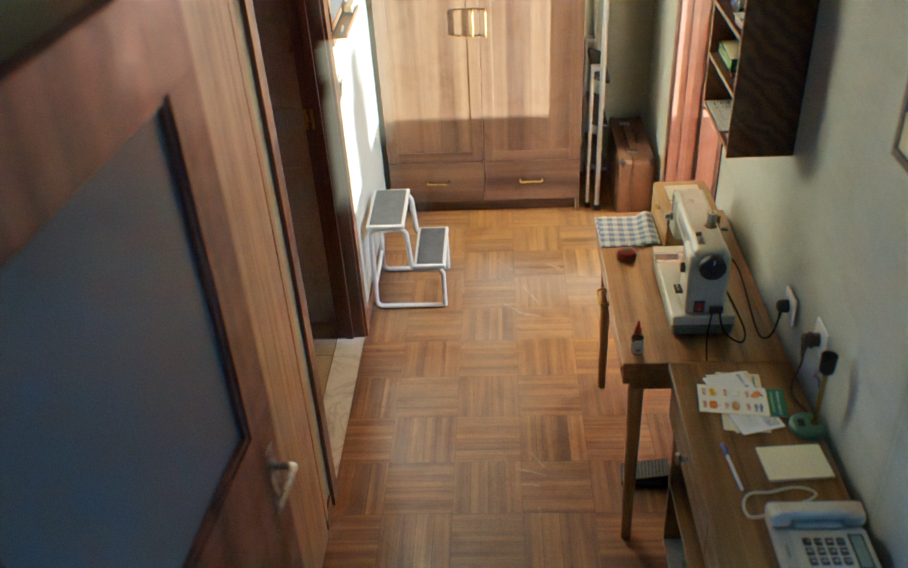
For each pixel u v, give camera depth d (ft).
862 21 6.508
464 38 14.035
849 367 6.901
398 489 10.503
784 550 6.185
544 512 10.125
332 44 10.817
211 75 6.310
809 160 7.692
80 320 3.893
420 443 11.110
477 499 10.323
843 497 6.718
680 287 8.489
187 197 4.824
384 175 15.483
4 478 3.398
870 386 6.512
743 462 7.047
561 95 14.507
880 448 6.362
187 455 5.009
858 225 6.662
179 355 4.868
